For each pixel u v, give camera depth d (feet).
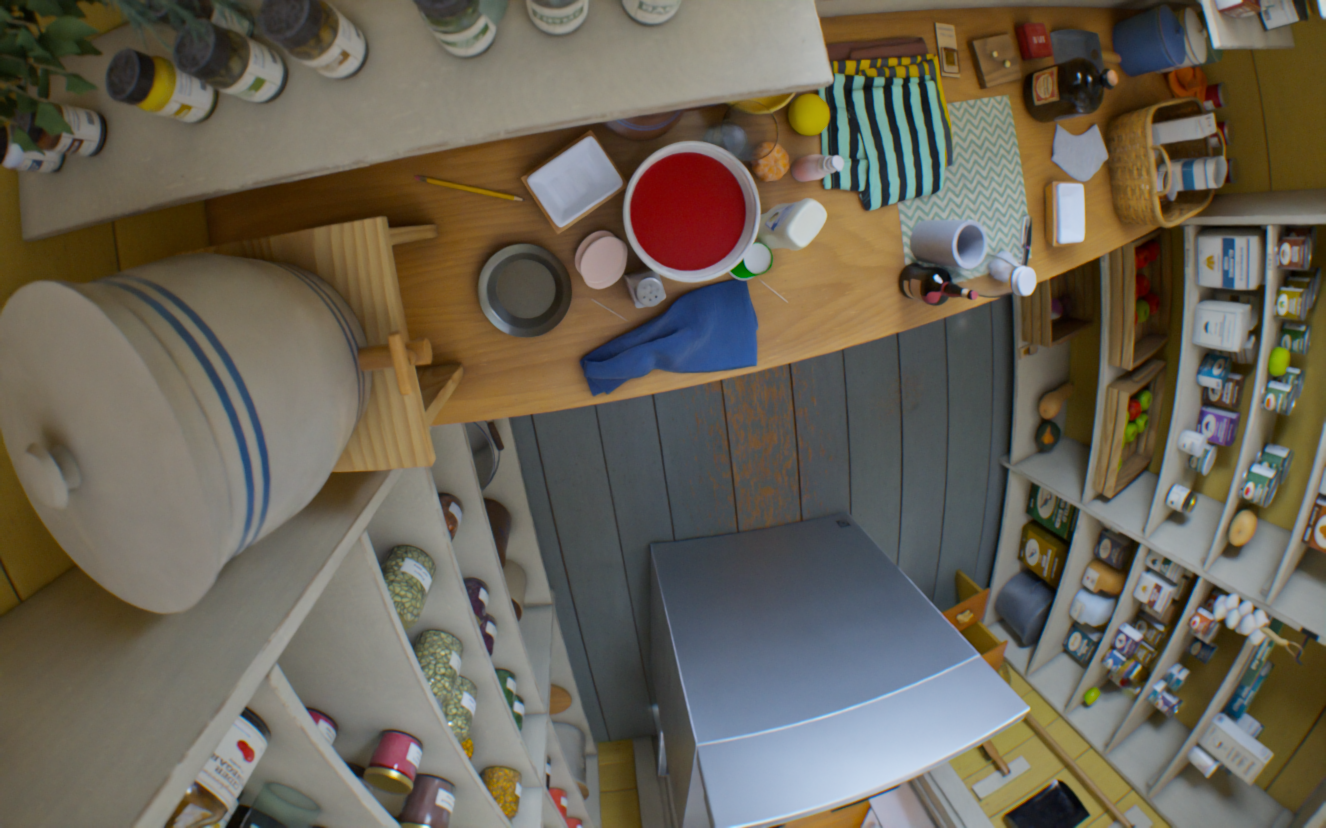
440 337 2.626
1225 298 2.349
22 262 1.326
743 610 4.036
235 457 0.830
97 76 1.350
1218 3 1.290
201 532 0.687
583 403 2.615
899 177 2.579
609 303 2.634
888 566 4.184
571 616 5.425
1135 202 2.399
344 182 2.652
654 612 5.021
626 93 1.349
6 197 1.278
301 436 1.050
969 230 2.341
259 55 1.189
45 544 0.998
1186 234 2.627
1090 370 4.807
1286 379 1.302
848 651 3.151
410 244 2.642
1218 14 1.315
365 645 1.696
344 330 1.455
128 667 0.692
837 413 5.525
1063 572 4.010
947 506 5.471
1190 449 2.306
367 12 1.355
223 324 0.976
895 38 2.687
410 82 1.349
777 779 1.962
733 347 2.616
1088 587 3.411
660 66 1.351
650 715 5.352
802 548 4.881
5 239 1.250
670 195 2.429
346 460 1.618
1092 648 2.911
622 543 5.469
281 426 0.988
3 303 1.188
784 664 3.198
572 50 1.352
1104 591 3.237
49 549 1.006
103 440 0.672
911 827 2.963
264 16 1.011
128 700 0.565
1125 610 2.433
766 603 4.078
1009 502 5.141
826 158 2.315
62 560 1.043
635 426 5.520
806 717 2.526
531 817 2.147
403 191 2.651
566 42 1.353
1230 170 2.310
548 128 1.372
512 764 2.503
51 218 1.332
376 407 1.625
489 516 4.807
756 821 1.602
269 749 0.882
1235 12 1.217
